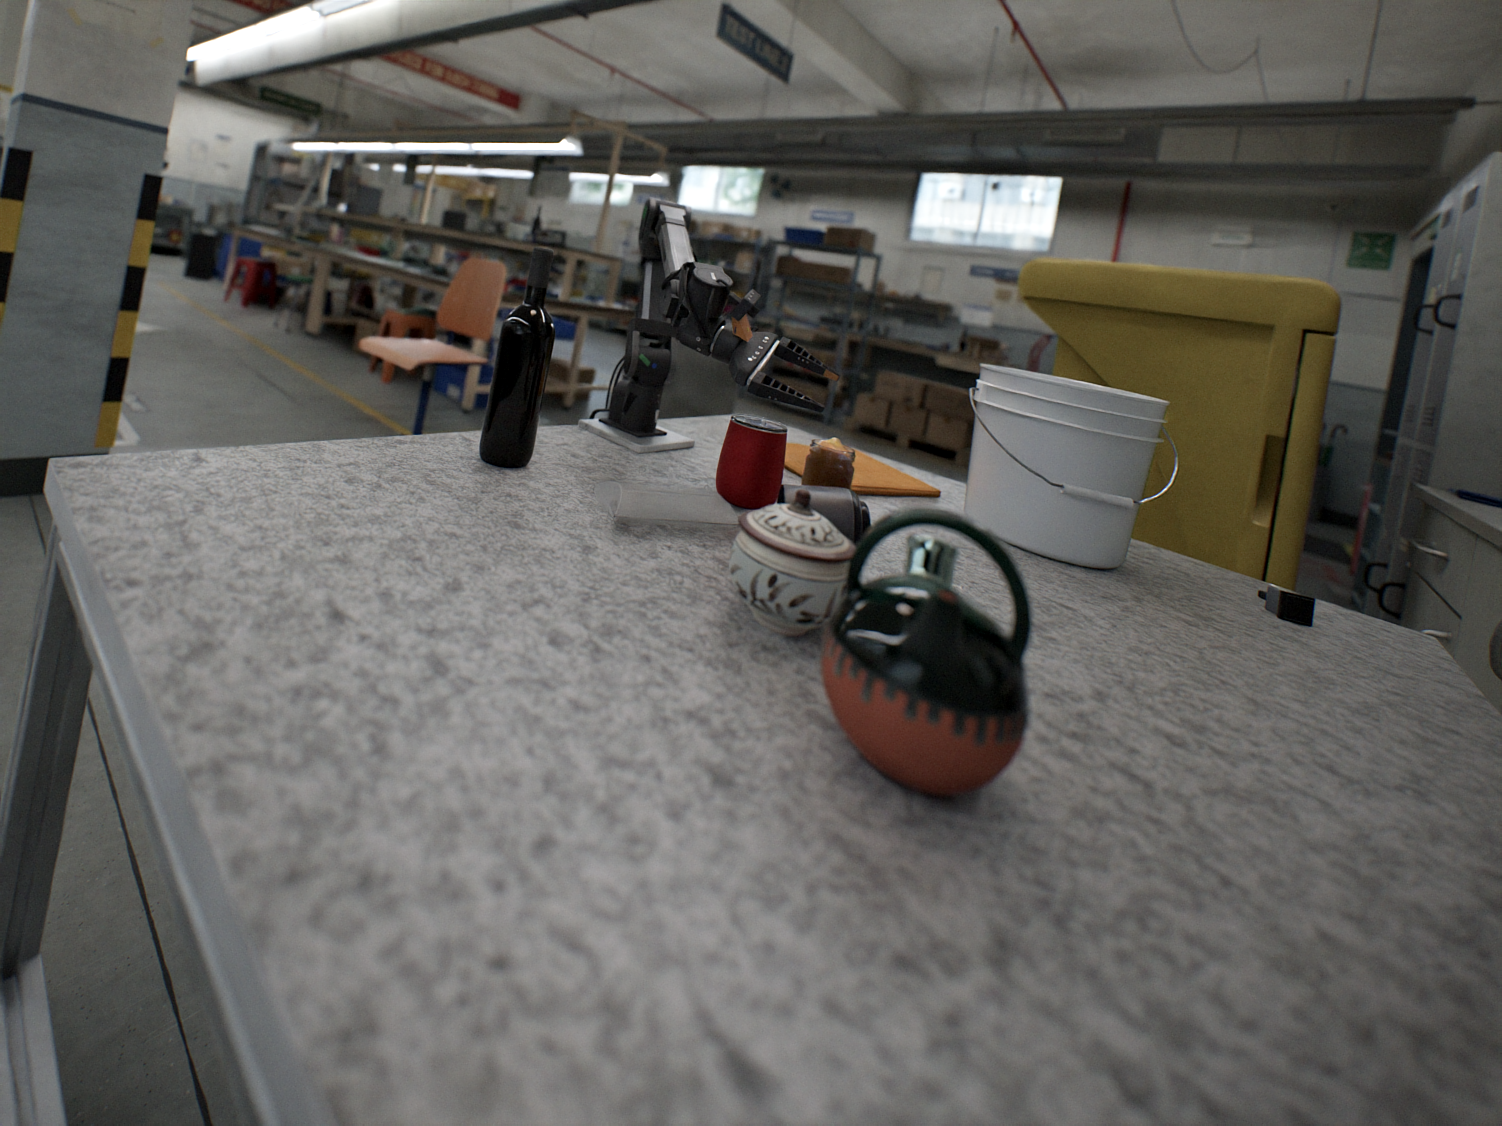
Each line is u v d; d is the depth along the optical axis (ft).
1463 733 2.061
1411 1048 0.998
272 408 10.971
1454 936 1.233
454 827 1.073
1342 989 1.077
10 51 19.429
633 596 1.955
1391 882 1.345
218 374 12.465
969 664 1.288
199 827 1.005
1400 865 1.401
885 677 1.314
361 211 22.268
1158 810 1.434
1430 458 6.283
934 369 25.778
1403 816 1.575
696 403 11.328
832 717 1.549
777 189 30.459
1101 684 1.946
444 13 13.396
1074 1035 0.926
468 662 1.503
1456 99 11.448
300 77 37.095
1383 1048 0.990
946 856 1.200
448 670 1.463
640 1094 0.768
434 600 1.735
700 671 1.636
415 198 43.084
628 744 1.336
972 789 1.309
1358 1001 1.061
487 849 1.045
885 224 27.790
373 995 0.818
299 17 18.357
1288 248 19.568
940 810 1.313
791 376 29.820
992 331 24.578
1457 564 4.305
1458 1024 1.053
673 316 3.303
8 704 4.031
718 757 1.346
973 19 16.466
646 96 28.980
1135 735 1.710
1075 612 2.458
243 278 23.405
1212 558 5.605
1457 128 15.622
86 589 1.630
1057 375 6.607
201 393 11.074
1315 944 1.157
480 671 1.480
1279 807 1.522
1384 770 1.763
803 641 1.876
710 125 22.243
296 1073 0.746
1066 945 1.065
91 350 6.815
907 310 26.746
